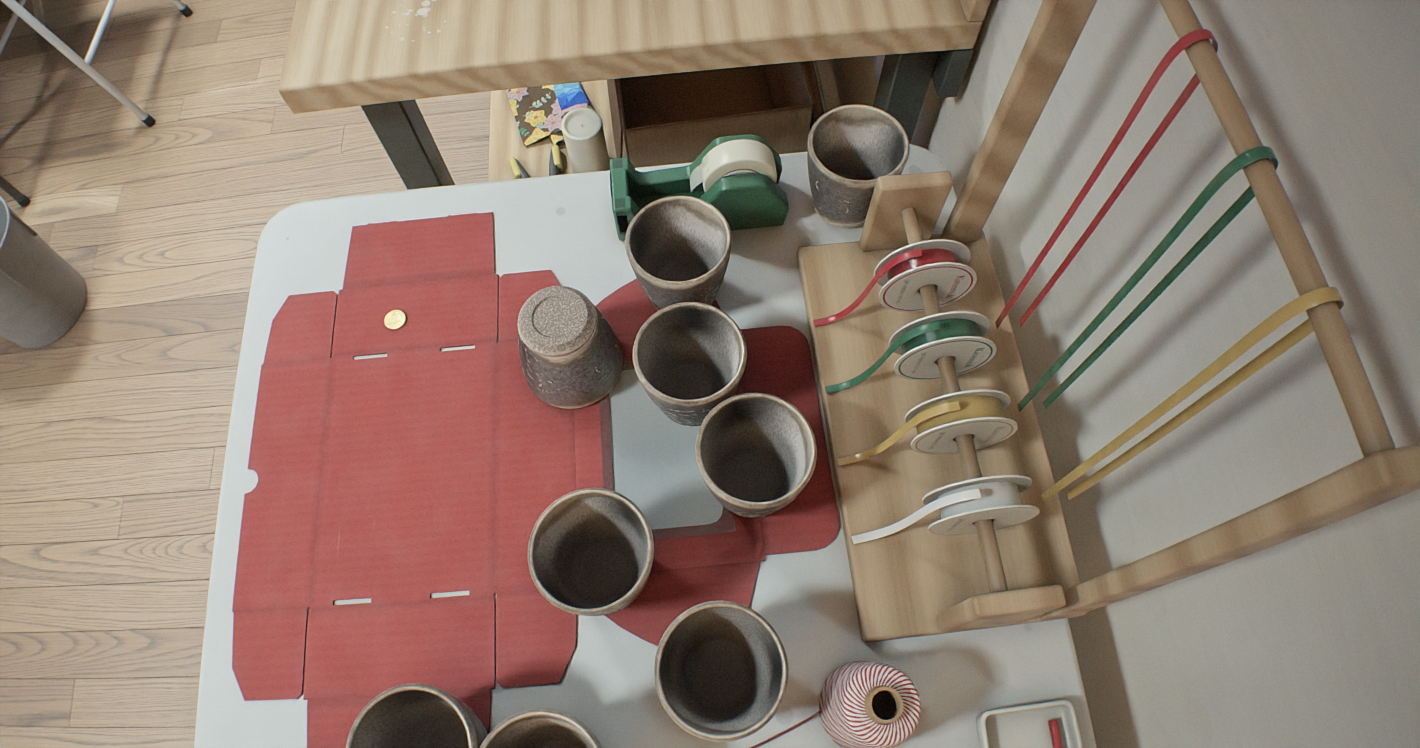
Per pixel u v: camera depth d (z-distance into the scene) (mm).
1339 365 290
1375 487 265
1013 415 651
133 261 1660
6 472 1466
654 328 626
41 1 2053
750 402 594
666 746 573
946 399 567
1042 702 574
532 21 796
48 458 1476
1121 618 636
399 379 700
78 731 1262
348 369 706
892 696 519
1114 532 640
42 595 1363
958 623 539
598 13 797
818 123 691
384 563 634
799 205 763
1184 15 365
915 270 606
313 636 611
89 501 1437
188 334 1578
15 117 1866
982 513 531
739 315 716
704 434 582
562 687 592
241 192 1722
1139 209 563
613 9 799
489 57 778
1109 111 588
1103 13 577
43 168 1788
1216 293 485
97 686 1294
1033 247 746
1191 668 538
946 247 620
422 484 660
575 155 1360
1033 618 585
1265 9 408
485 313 725
